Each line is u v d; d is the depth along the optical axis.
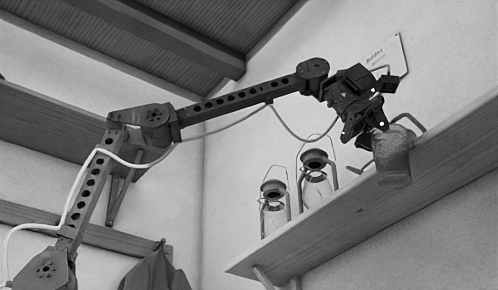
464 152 1.382
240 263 1.818
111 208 2.324
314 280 1.845
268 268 1.850
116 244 2.261
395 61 1.862
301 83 1.424
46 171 2.271
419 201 1.551
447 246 1.480
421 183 1.483
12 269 2.021
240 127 2.576
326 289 1.787
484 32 1.616
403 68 1.820
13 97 2.041
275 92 1.412
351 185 1.495
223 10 2.549
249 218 2.274
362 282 1.676
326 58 2.200
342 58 2.116
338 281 1.755
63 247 1.179
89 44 2.691
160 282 2.231
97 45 2.696
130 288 2.117
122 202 2.398
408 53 1.838
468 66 1.619
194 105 1.381
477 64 1.596
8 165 2.196
